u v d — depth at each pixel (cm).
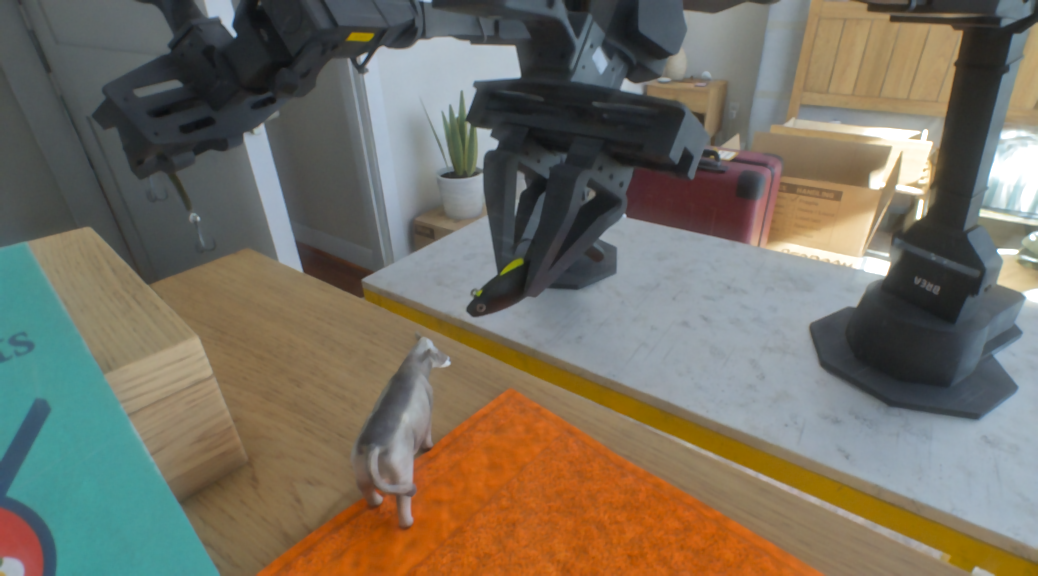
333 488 38.4
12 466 26.3
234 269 69.6
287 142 243.3
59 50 110.5
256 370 50.7
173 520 29.2
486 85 32.0
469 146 208.1
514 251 31.7
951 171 52.7
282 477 39.4
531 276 29.4
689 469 39.4
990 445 53.1
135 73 33.8
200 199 98.5
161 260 130.4
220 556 33.9
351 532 34.8
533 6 22.4
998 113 47.5
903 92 293.1
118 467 28.6
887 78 294.7
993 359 63.7
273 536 35.1
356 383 48.7
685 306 77.2
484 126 33.1
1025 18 41.8
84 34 100.1
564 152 31.9
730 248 94.0
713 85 356.0
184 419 35.9
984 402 57.2
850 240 157.1
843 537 34.3
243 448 40.3
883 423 56.0
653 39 28.3
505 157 29.6
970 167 50.9
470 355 52.2
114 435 28.9
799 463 53.0
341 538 34.4
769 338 69.8
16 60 114.2
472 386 48.1
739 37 363.1
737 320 73.7
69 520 26.9
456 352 52.6
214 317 59.2
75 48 104.2
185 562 29.0
